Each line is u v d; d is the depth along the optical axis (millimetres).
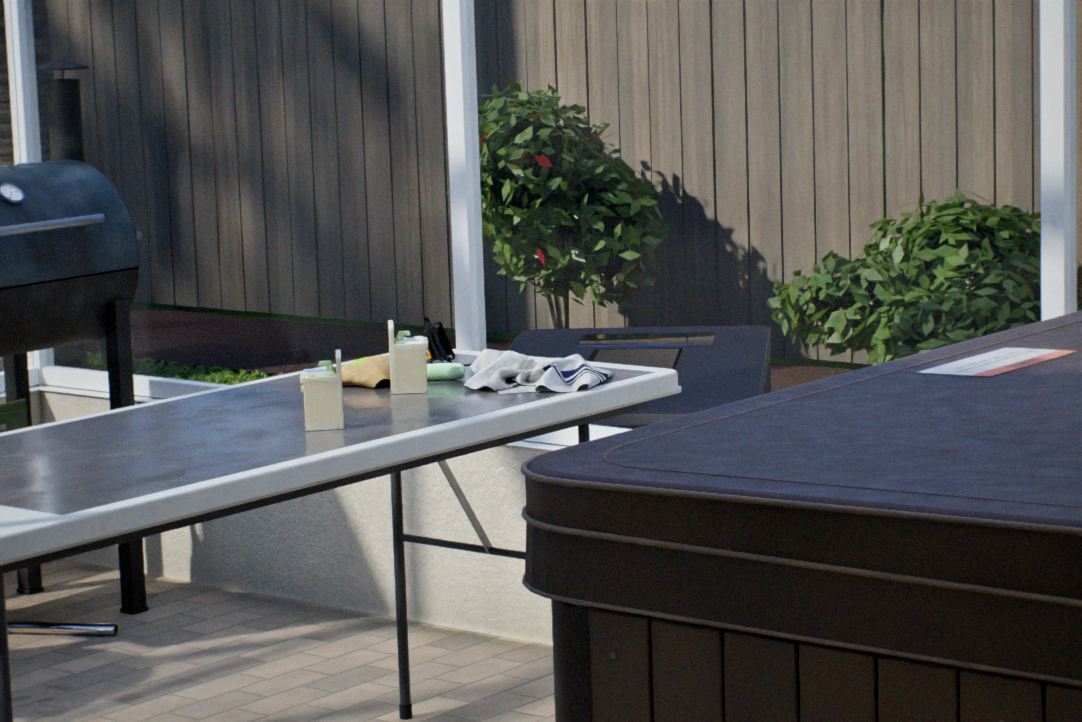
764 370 6937
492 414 4840
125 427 4831
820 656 3084
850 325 8461
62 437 4753
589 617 3292
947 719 2988
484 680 5853
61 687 5913
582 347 7331
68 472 4432
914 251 8591
